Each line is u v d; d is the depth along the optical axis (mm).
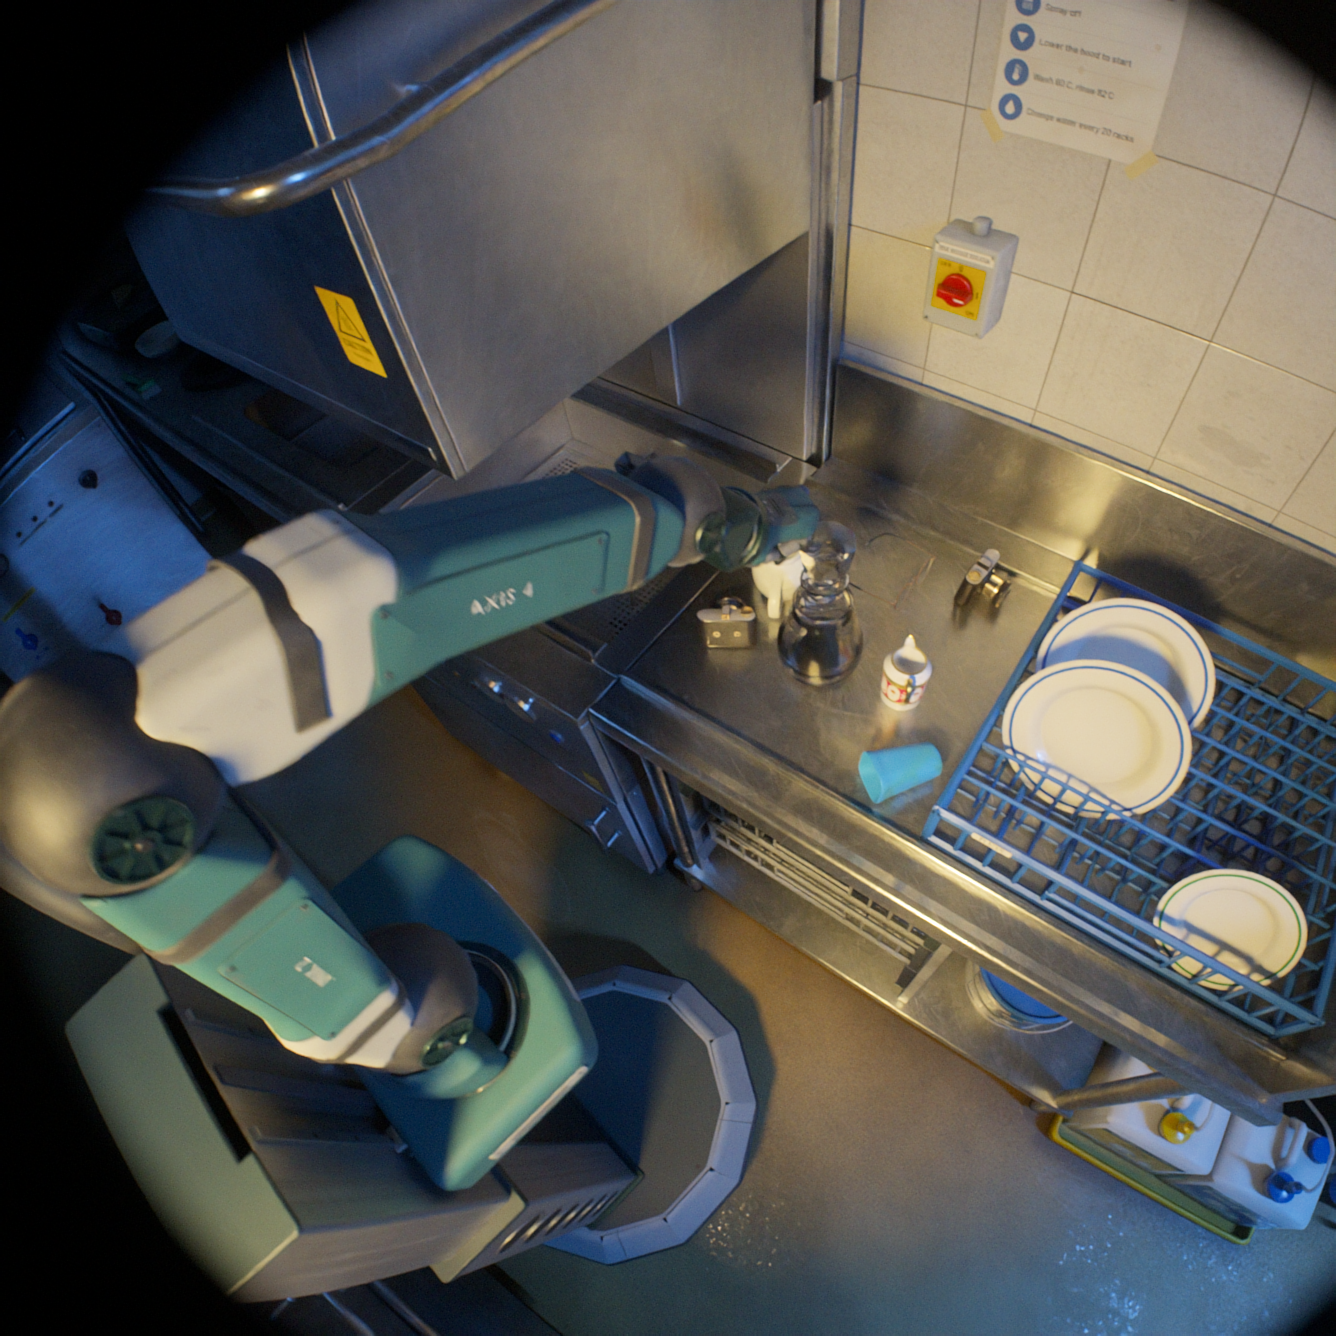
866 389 1206
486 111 516
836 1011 1637
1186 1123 1176
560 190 618
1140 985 837
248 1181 370
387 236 507
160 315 1711
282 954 341
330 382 691
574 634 1131
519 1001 625
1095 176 815
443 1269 646
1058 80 752
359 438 1781
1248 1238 1308
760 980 1675
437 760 1995
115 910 249
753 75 737
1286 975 831
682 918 1755
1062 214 873
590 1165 1031
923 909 885
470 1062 543
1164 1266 1327
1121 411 1029
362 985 406
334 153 402
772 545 599
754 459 1353
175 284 747
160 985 432
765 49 729
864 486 1319
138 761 233
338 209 466
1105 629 936
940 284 954
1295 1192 1097
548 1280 1330
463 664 1191
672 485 464
